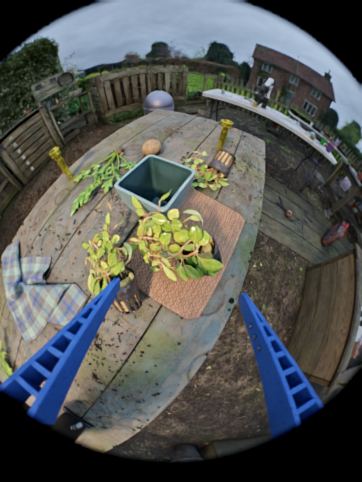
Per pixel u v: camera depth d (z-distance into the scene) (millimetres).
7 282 166
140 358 151
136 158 346
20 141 996
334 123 5268
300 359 390
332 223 1188
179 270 157
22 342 114
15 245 210
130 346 160
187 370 141
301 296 810
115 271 142
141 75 1559
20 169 1233
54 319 160
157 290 201
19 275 180
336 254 963
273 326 731
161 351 158
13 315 135
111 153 366
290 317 738
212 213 263
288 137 2387
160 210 160
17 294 149
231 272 217
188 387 542
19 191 1389
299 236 1090
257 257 1001
